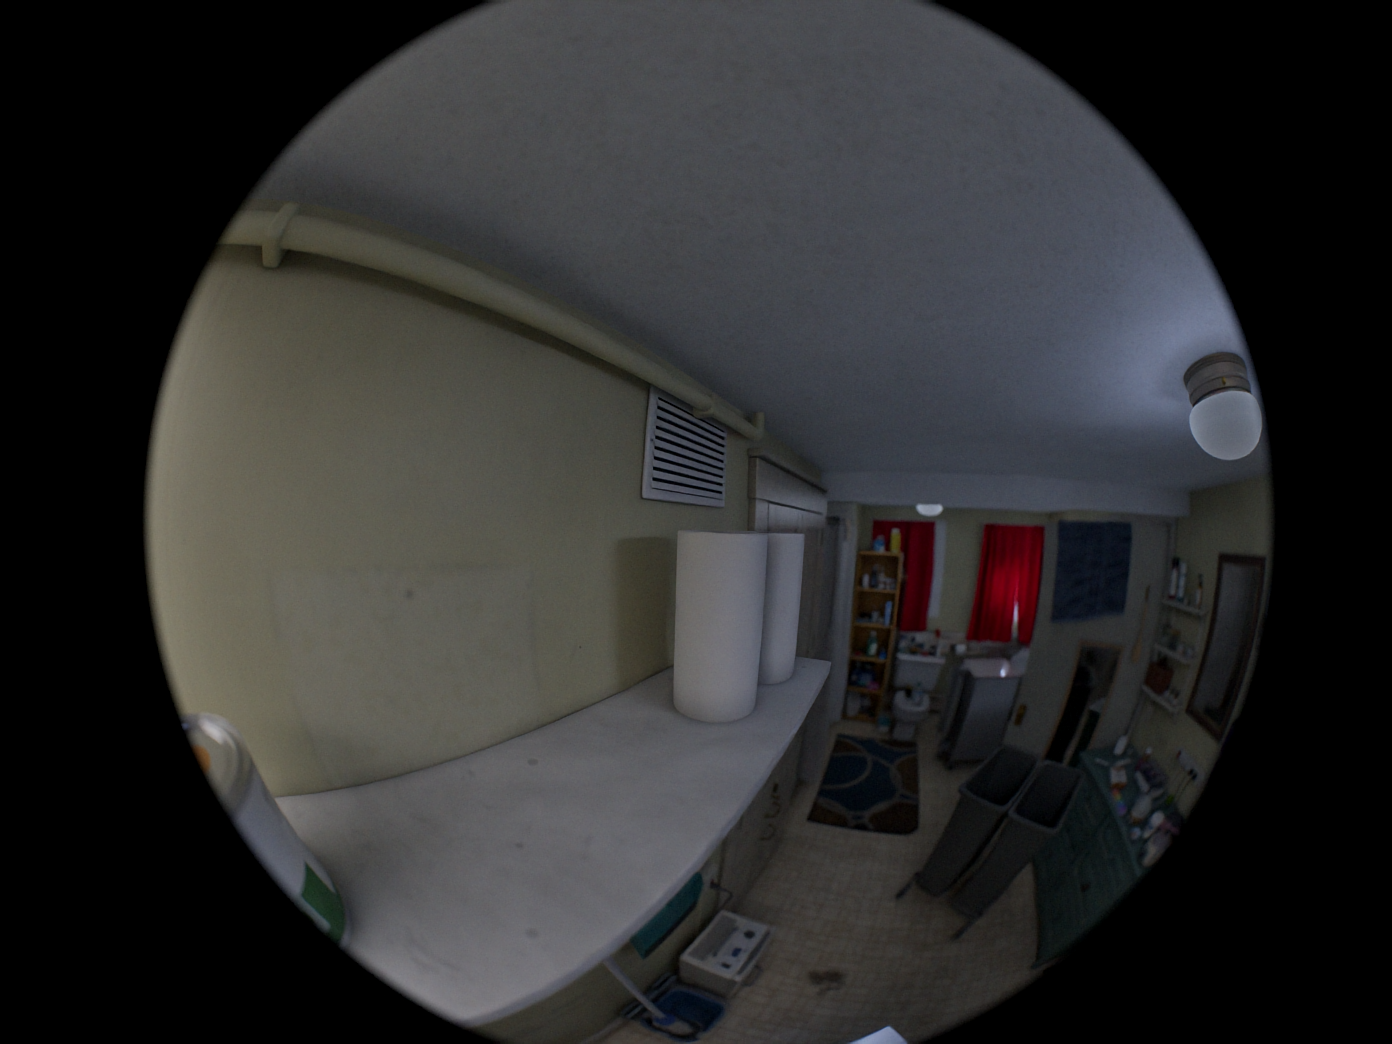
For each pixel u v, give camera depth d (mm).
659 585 519
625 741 321
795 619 507
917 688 2506
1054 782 709
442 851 112
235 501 69
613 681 431
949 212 151
